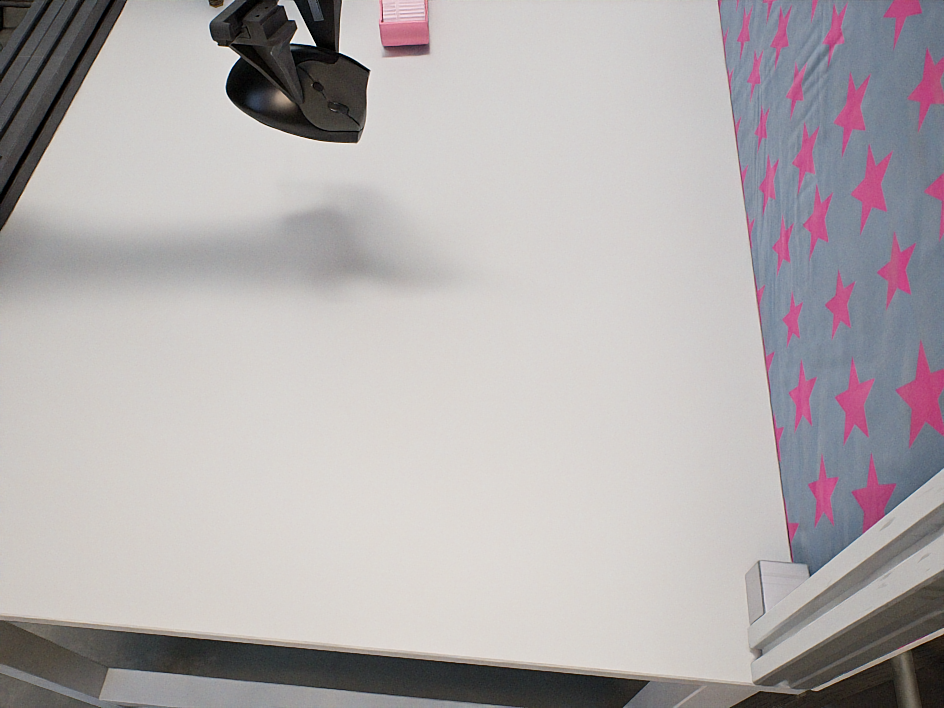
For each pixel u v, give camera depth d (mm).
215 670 1342
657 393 672
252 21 538
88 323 724
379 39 944
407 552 600
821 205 580
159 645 1366
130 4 993
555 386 677
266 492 629
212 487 633
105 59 933
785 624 494
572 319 715
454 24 957
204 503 625
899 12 474
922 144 435
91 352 706
